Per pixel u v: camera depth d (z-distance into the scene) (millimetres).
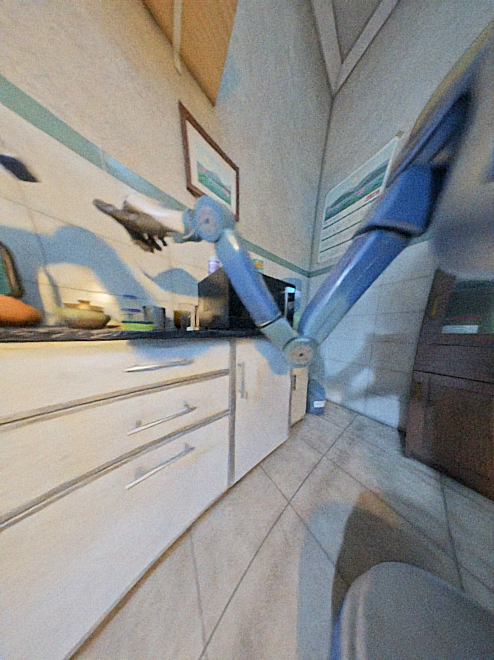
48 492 354
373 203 362
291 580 542
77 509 385
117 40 708
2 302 321
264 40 1092
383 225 322
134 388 410
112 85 695
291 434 1120
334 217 1541
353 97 1472
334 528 653
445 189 222
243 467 724
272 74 1149
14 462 325
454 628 361
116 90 700
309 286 1768
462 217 196
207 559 570
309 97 1397
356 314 1414
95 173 660
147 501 472
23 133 583
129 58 725
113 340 373
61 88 628
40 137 598
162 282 815
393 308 1228
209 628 484
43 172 598
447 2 1182
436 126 284
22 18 601
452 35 1149
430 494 828
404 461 980
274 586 532
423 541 669
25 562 361
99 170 666
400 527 690
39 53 611
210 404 568
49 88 615
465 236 195
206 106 901
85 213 645
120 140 702
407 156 310
